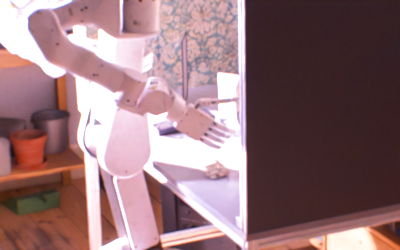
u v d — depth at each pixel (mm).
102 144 3471
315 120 3095
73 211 5348
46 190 5603
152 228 3665
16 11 3481
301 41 3011
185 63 4249
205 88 4406
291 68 3021
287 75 3022
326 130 3119
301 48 3017
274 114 3038
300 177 3125
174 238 4518
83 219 5257
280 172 3095
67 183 5647
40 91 5564
